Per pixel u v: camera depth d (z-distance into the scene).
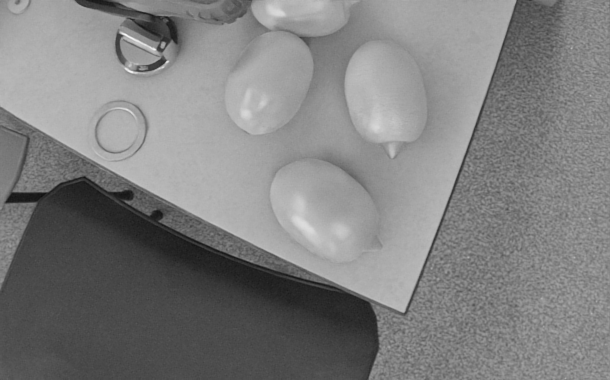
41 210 0.674
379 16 0.489
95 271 0.658
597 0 1.285
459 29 0.482
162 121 0.457
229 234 0.419
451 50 0.474
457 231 1.088
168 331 0.636
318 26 0.443
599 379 0.952
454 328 1.011
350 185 0.385
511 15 0.486
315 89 0.464
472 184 1.125
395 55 0.417
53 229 0.669
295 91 0.413
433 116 0.452
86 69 0.477
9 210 1.124
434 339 1.004
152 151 0.446
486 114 1.185
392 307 0.393
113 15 0.497
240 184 0.434
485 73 0.465
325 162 0.400
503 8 0.489
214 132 0.452
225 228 0.420
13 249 1.090
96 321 0.638
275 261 1.076
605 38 1.245
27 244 0.656
